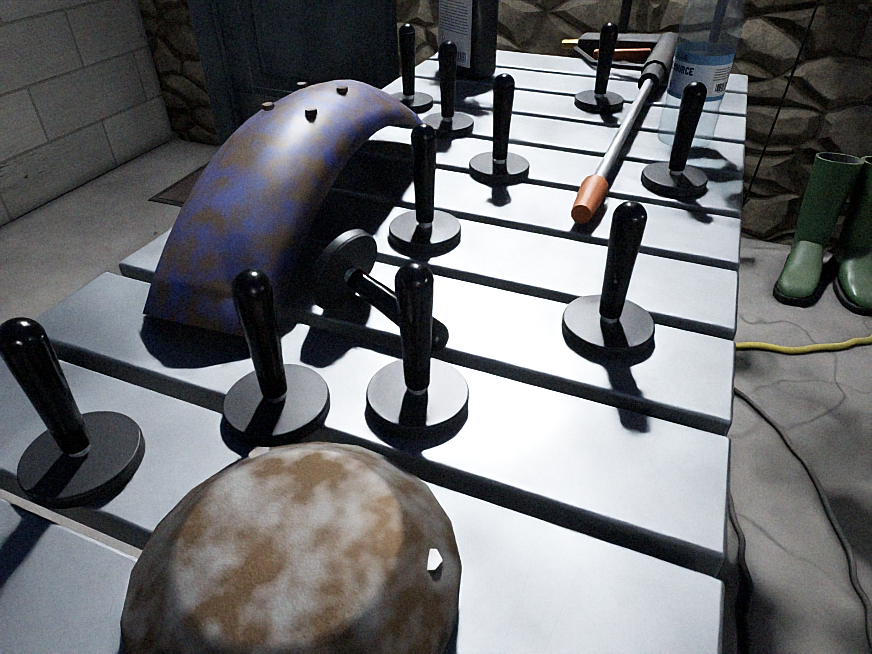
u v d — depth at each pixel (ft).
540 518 1.164
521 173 2.170
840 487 4.255
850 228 5.978
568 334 1.474
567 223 1.942
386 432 1.258
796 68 5.848
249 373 1.350
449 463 1.194
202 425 1.275
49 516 4.106
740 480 4.309
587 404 1.317
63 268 6.507
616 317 1.461
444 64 2.404
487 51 3.042
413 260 1.779
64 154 7.747
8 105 6.976
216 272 1.440
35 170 7.445
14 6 6.793
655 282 1.680
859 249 5.980
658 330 1.515
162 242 1.862
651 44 3.276
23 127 7.191
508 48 6.746
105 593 0.990
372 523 0.913
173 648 0.804
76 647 0.924
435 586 0.893
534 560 1.032
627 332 1.454
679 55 2.233
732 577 3.742
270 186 1.524
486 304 1.604
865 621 3.507
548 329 1.521
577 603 0.974
